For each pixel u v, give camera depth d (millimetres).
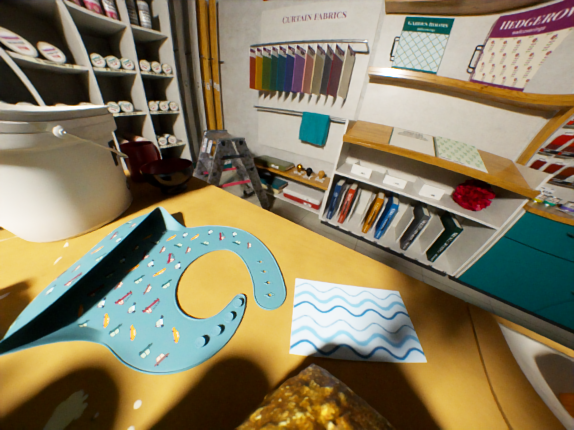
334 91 1238
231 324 165
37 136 145
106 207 252
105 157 236
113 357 122
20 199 160
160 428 93
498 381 128
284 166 1698
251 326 168
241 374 132
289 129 1710
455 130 1014
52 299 124
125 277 187
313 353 151
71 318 136
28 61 633
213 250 246
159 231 263
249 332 162
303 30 1206
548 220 669
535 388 126
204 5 1306
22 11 755
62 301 147
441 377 134
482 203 908
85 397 97
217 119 2088
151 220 280
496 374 133
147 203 328
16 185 152
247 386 125
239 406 113
